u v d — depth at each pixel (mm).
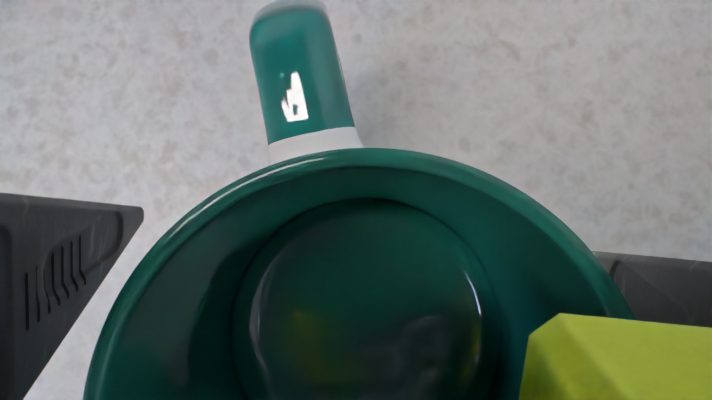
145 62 184
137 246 182
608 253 105
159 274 89
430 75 182
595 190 180
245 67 183
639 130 181
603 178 180
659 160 180
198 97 183
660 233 180
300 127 99
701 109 181
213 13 184
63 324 84
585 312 96
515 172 181
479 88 182
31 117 183
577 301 98
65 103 183
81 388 180
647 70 181
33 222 73
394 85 182
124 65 184
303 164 86
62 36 184
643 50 182
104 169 183
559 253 90
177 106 183
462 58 182
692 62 181
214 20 184
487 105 182
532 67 182
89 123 183
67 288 84
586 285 89
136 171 182
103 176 182
